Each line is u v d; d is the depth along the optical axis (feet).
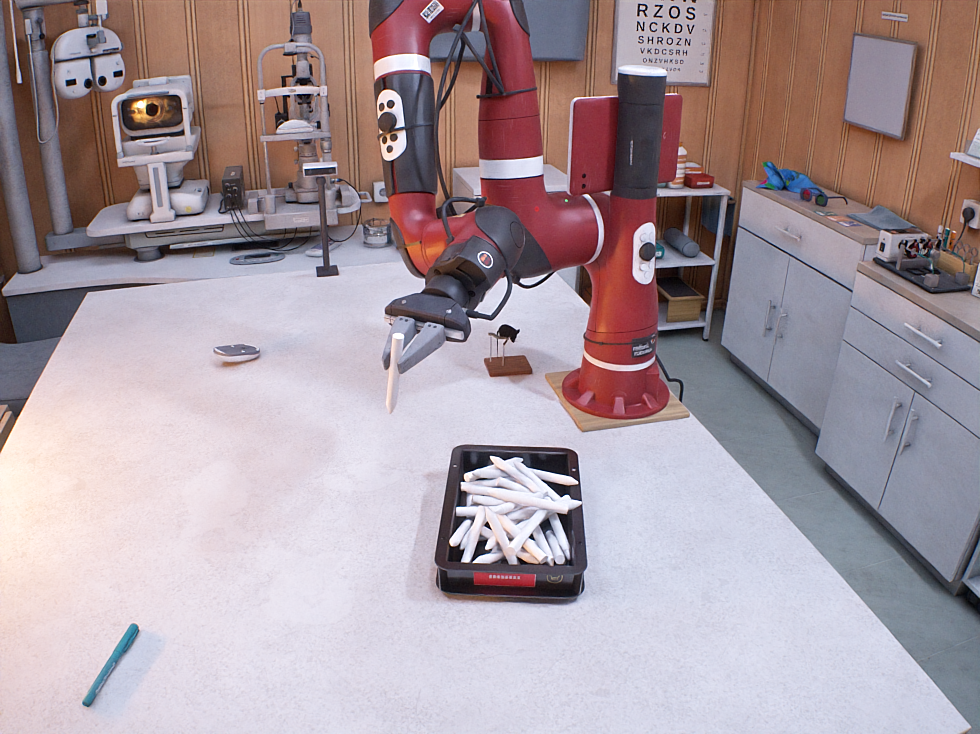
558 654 2.981
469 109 10.813
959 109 7.608
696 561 3.482
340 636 3.044
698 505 3.870
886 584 7.086
